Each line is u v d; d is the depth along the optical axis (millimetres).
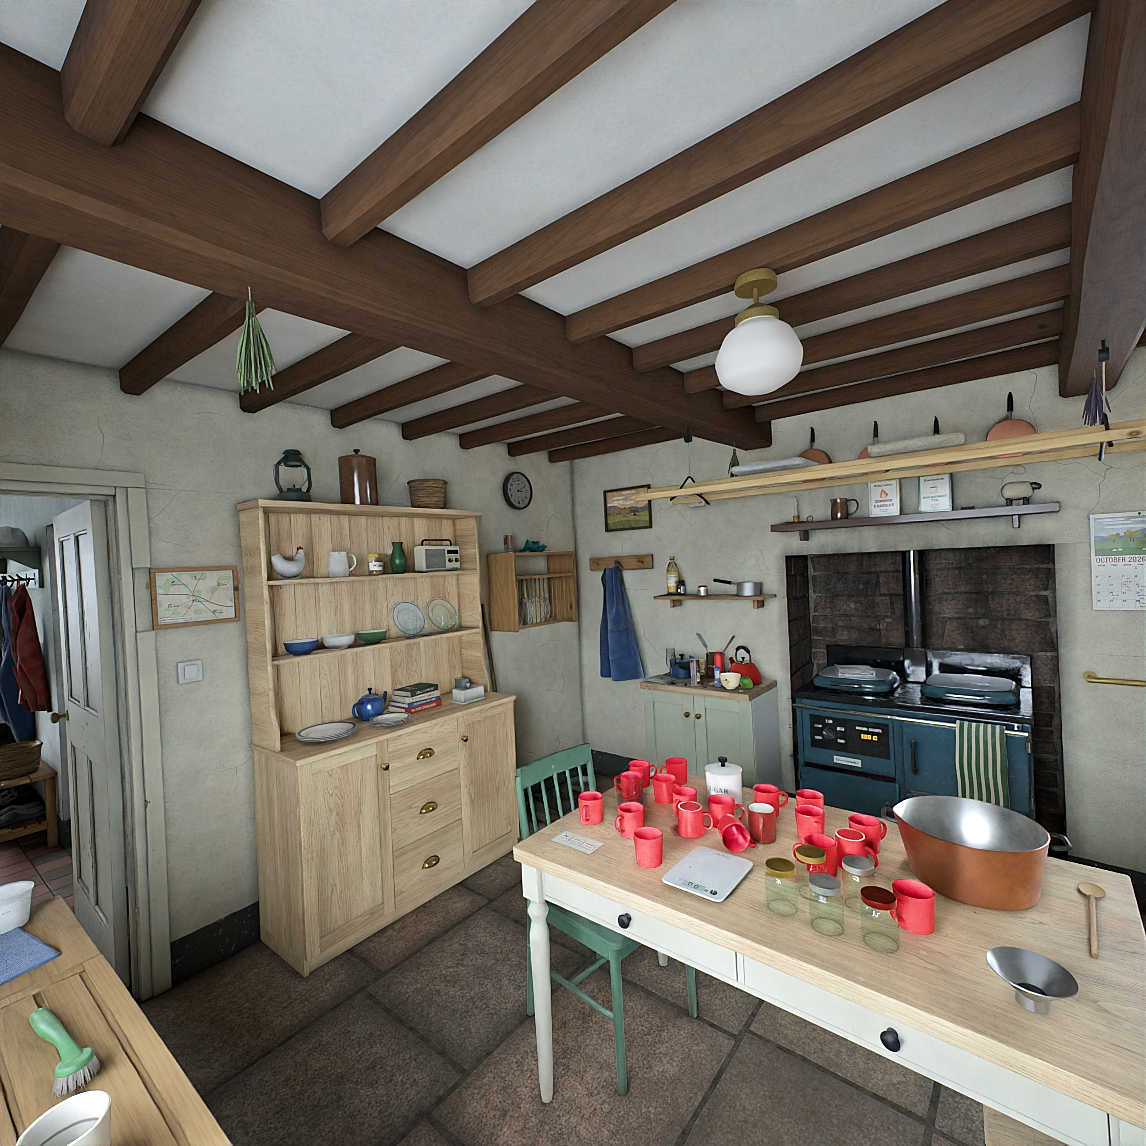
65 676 2811
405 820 2697
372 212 1202
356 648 2775
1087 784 2628
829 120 1019
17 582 3933
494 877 3003
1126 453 2502
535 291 1748
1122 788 2559
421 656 3278
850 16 917
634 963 2325
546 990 1745
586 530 4353
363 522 3018
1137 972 1161
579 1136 1655
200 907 2431
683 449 3809
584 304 1852
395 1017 2119
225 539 2529
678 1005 2106
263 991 2288
